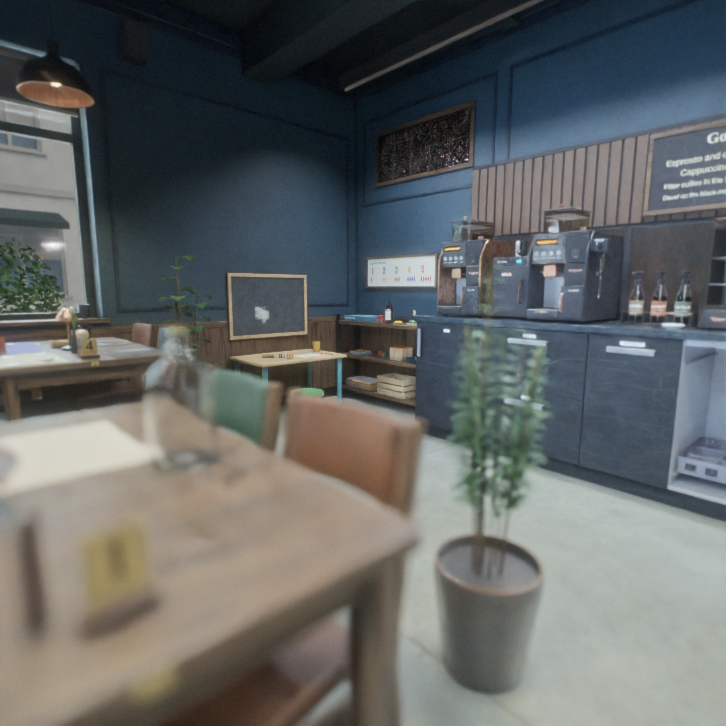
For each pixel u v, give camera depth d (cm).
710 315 230.9
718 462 236.4
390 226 450.1
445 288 346.7
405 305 446.6
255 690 76.1
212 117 373.1
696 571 187.4
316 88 433.7
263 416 119.1
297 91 420.9
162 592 52.4
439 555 143.8
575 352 265.0
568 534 215.3
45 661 44.4
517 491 126.1
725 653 145.2
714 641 150.1
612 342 250.0
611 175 303.0
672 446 236.4
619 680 135.0
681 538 212.2
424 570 187.4
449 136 390.1
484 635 124.6
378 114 446.4
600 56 301.7
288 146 421.4
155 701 49.6
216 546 64.3
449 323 329.6
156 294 360.6
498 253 326.3
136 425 120.7
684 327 249.7
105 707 41.2
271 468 92.2
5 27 283.8
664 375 233.8
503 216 362.5
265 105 402.0
